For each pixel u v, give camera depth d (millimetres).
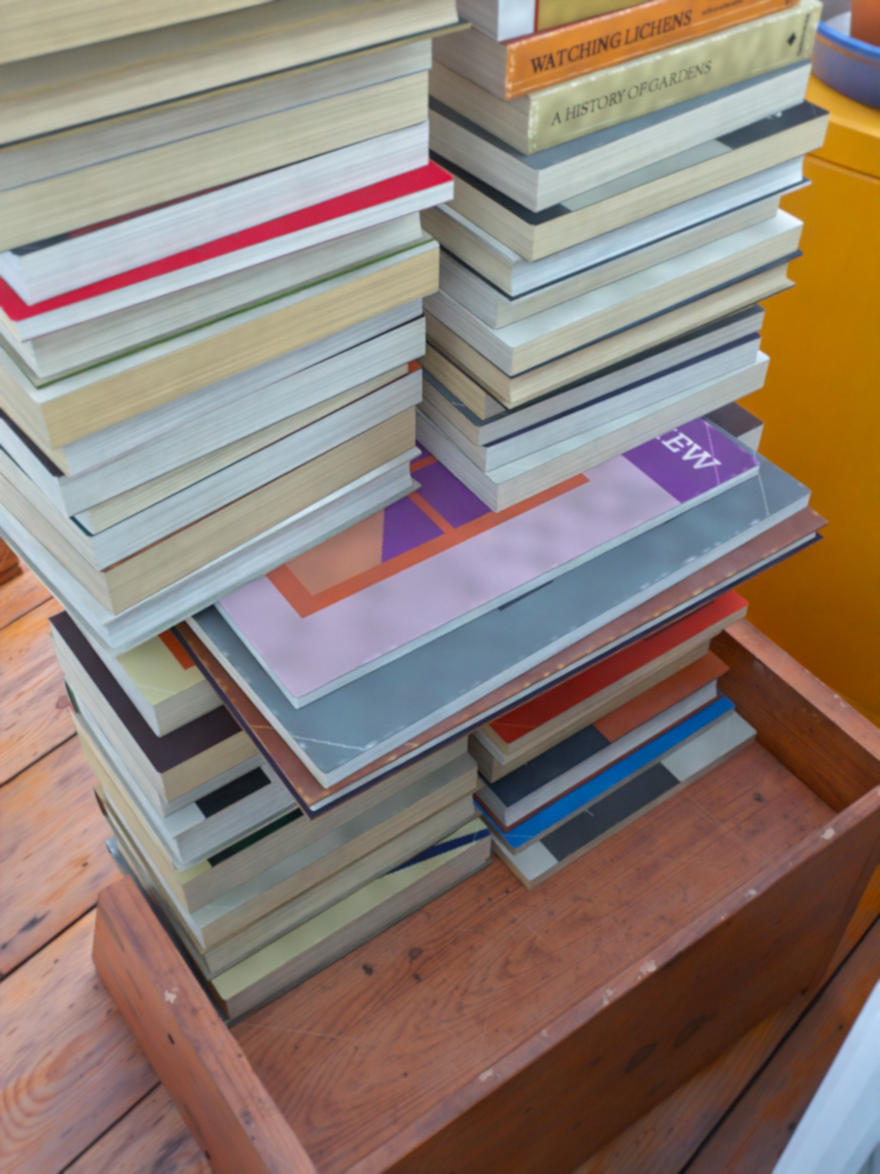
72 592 590
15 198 433
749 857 870
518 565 641
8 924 1077
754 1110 974
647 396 696
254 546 624
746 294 682
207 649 624
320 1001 794
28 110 402
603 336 626
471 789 812
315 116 482
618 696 881
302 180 496
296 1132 737
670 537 668
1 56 403
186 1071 787
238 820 696
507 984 803
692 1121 967
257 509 606
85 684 683
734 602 869
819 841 803
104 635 594
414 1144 670
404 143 516
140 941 739
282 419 571
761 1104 977
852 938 1076
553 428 668
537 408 656
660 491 681
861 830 831
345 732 575
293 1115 744
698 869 863
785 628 1070
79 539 557
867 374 880
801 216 845
